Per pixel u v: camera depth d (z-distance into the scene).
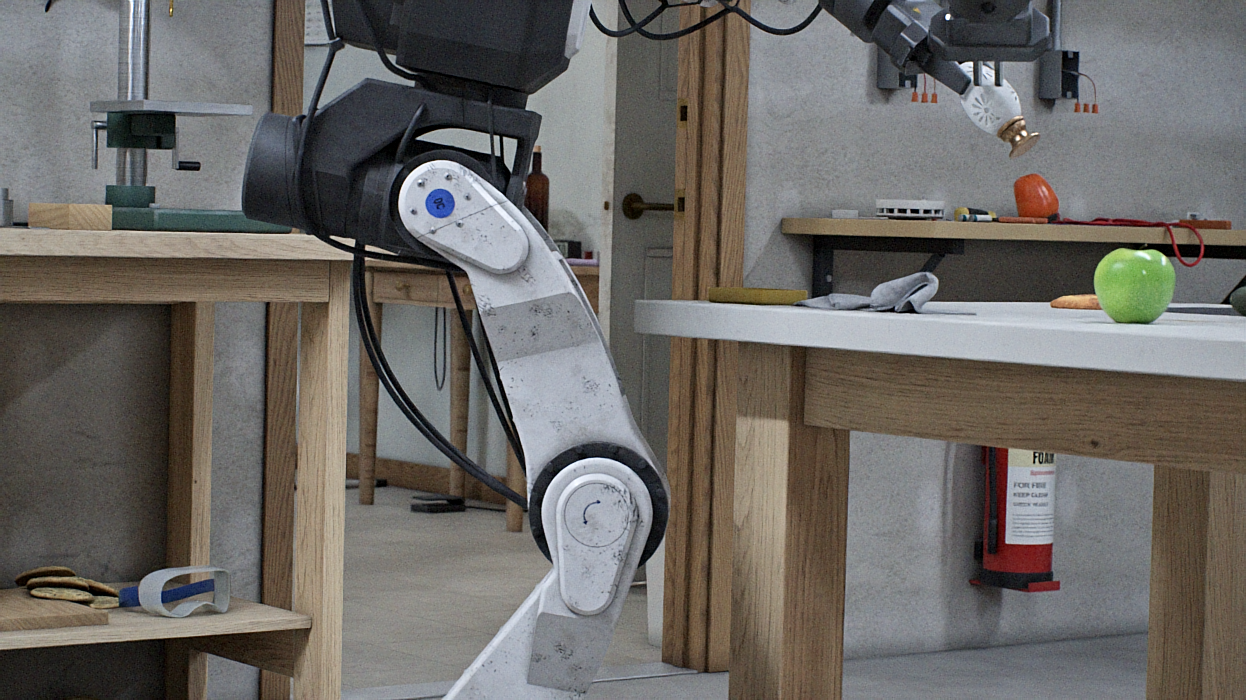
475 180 2.885
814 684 3.041
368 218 2.918
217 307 4.959
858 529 5.863
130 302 4.815
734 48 5.591
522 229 2.885
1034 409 2.735
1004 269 6.070
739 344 3.065
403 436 9.312
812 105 5.731
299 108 5.021
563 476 2.883
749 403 3.051
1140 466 6.348
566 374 2.916
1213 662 3.413
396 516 8.406
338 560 4.510
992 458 5.924
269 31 4.991
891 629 5.931
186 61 4.898
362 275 3.065
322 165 2.903
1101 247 6.239
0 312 4.719
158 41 4.865
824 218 5.594
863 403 2.934
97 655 4.857
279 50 4.991
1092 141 6.206
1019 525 5.926
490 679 2.933
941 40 2.911
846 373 2.955
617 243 6.840
